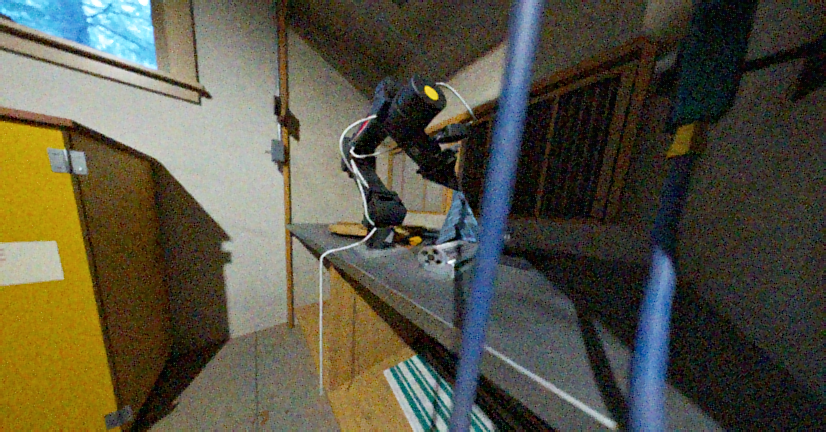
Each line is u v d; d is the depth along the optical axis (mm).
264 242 941
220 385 678
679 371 116
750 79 253
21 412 380
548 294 224
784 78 189
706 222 279
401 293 207
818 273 118
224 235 839
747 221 192
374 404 540
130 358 513
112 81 606
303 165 944
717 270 223
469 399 90
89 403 432
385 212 349
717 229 244
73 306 399
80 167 379
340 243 478
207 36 718
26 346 373
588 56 496
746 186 207
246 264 907
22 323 367
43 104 542
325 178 1023
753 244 177
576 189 504
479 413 527
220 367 751
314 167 978
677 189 134
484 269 79
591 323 166
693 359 127
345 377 596
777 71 202
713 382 109
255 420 573
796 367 117
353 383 601
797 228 138
